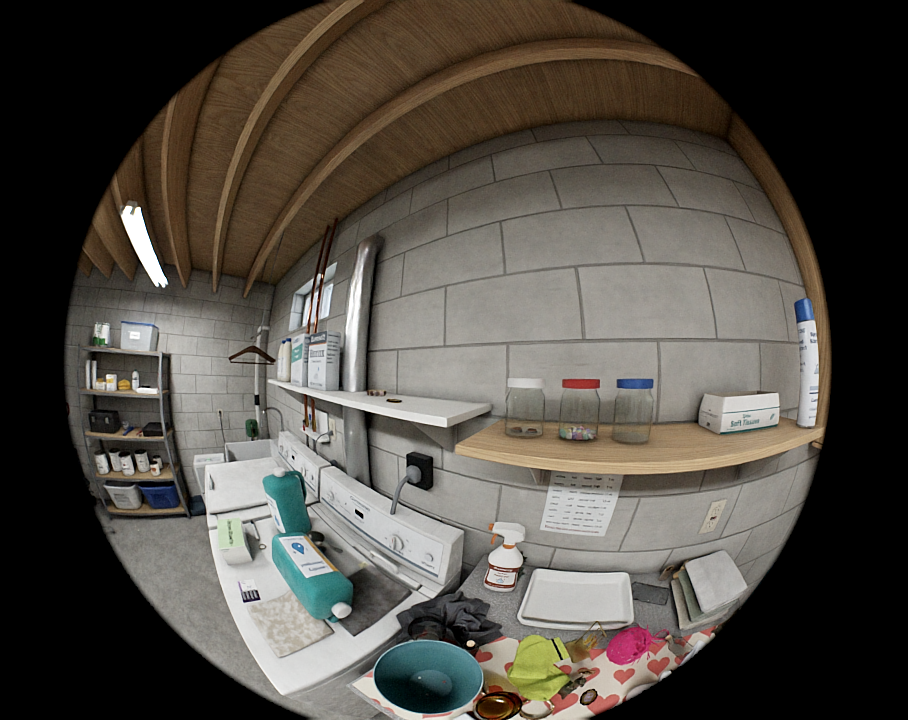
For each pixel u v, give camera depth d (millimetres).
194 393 1219
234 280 1586
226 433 1514
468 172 665
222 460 1204
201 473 954
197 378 1263
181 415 1043
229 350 1617
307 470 863
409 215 817
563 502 457
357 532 607
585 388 327
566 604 269
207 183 395
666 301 344
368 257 829
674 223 296
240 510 493
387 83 303
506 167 578
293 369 911
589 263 457
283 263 1620
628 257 395
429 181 774
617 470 218
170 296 892
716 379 254
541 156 504
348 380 794
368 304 847
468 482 613
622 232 396
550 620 230
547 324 520
